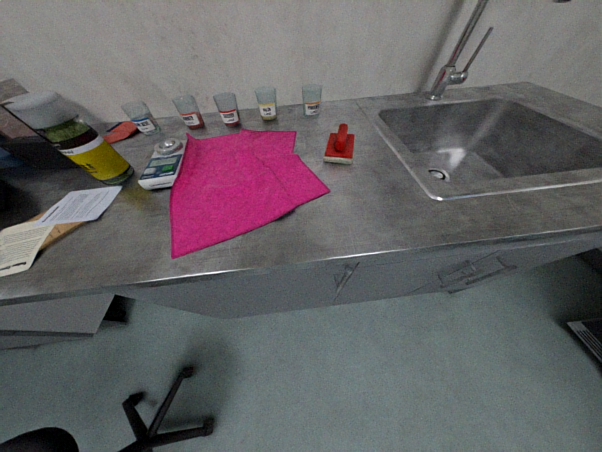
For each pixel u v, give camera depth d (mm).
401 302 1038
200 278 265
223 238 285
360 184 350
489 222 282
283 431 757
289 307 798
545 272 1102
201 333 992
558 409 757
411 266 472
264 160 395
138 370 906
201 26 442
